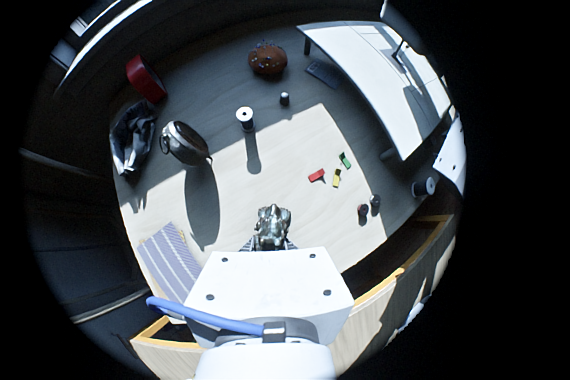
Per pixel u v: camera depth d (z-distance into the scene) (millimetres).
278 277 118
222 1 296
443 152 111
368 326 175
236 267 137
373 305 188
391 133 187
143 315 785
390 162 249
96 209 939
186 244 283
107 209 1057
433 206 741
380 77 203
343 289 87
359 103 280
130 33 261
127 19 202
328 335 75
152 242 289
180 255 276
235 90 327
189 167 312
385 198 241
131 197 324
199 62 361
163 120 343
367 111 274
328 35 235
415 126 178
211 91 336
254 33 357
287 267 130
